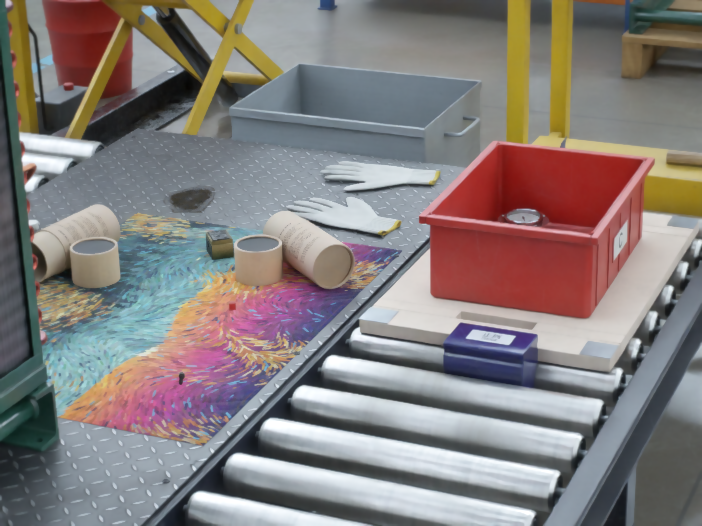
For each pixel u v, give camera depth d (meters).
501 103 4.759
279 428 2.480
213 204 3.330
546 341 2.666
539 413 2.542
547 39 5.357
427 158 3.607
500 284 2.770
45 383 2.431
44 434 2.460
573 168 3.051
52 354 2.722
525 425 2.465
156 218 3.265
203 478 2.371
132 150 3.640
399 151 3.611
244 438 2.480
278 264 2.960
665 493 2.799
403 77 3.942
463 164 3.833
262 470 2.373
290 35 5.473
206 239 3.095
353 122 3.622
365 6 5.793
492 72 5.038
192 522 2.292
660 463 2.890
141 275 3.010
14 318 2.346
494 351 2.586
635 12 4.938
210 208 3.310
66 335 2.787
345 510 2.325
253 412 2.526
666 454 2.918
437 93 3.922
